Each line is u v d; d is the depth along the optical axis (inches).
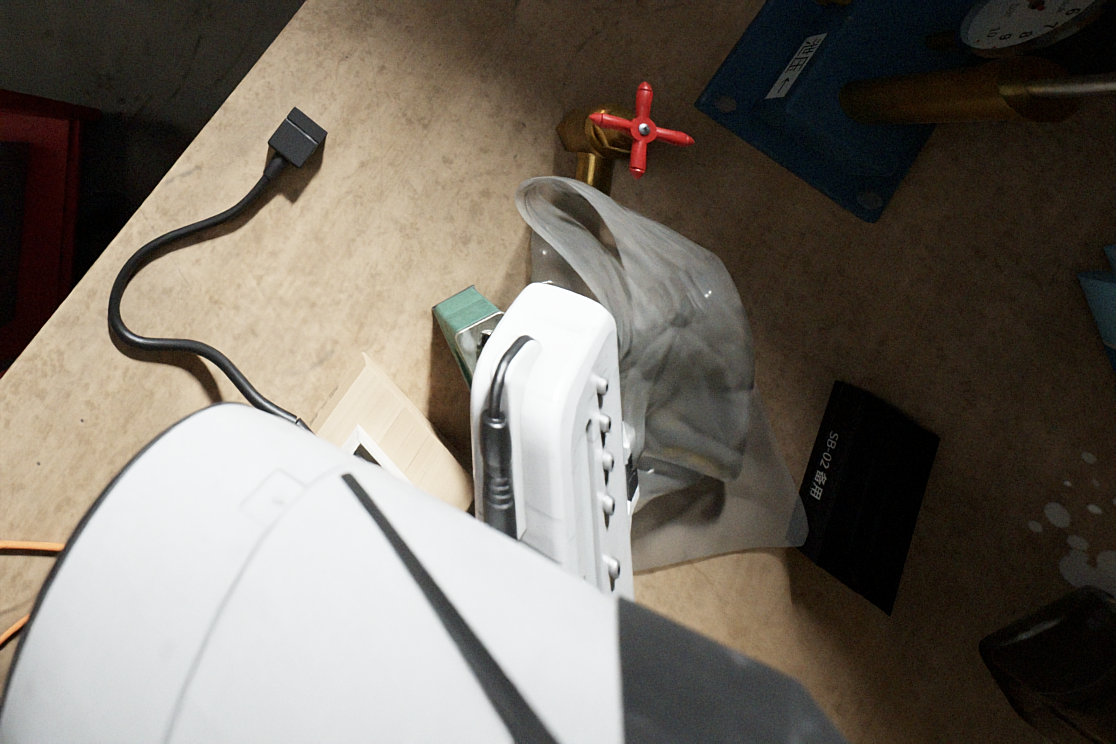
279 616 5.48
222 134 17.63
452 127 17.74
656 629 5.21
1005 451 16.39
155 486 6.77
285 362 16.45
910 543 15.96
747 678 4.87
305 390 16.33
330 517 6.11
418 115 17.80
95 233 48.78
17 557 15.64
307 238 17.07
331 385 16.36
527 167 17.53
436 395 16.34
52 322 16.62
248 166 17.45
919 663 15.53
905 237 17.33
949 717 15.36
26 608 15.45
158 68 51.50
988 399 16.60
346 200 17.28
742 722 4.52
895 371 16.68
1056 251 17.33
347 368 16.44
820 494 15.61
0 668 15.25
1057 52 13.57
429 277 16.90
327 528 6.00
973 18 15.56
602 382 11.09
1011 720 15.38
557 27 18.39
